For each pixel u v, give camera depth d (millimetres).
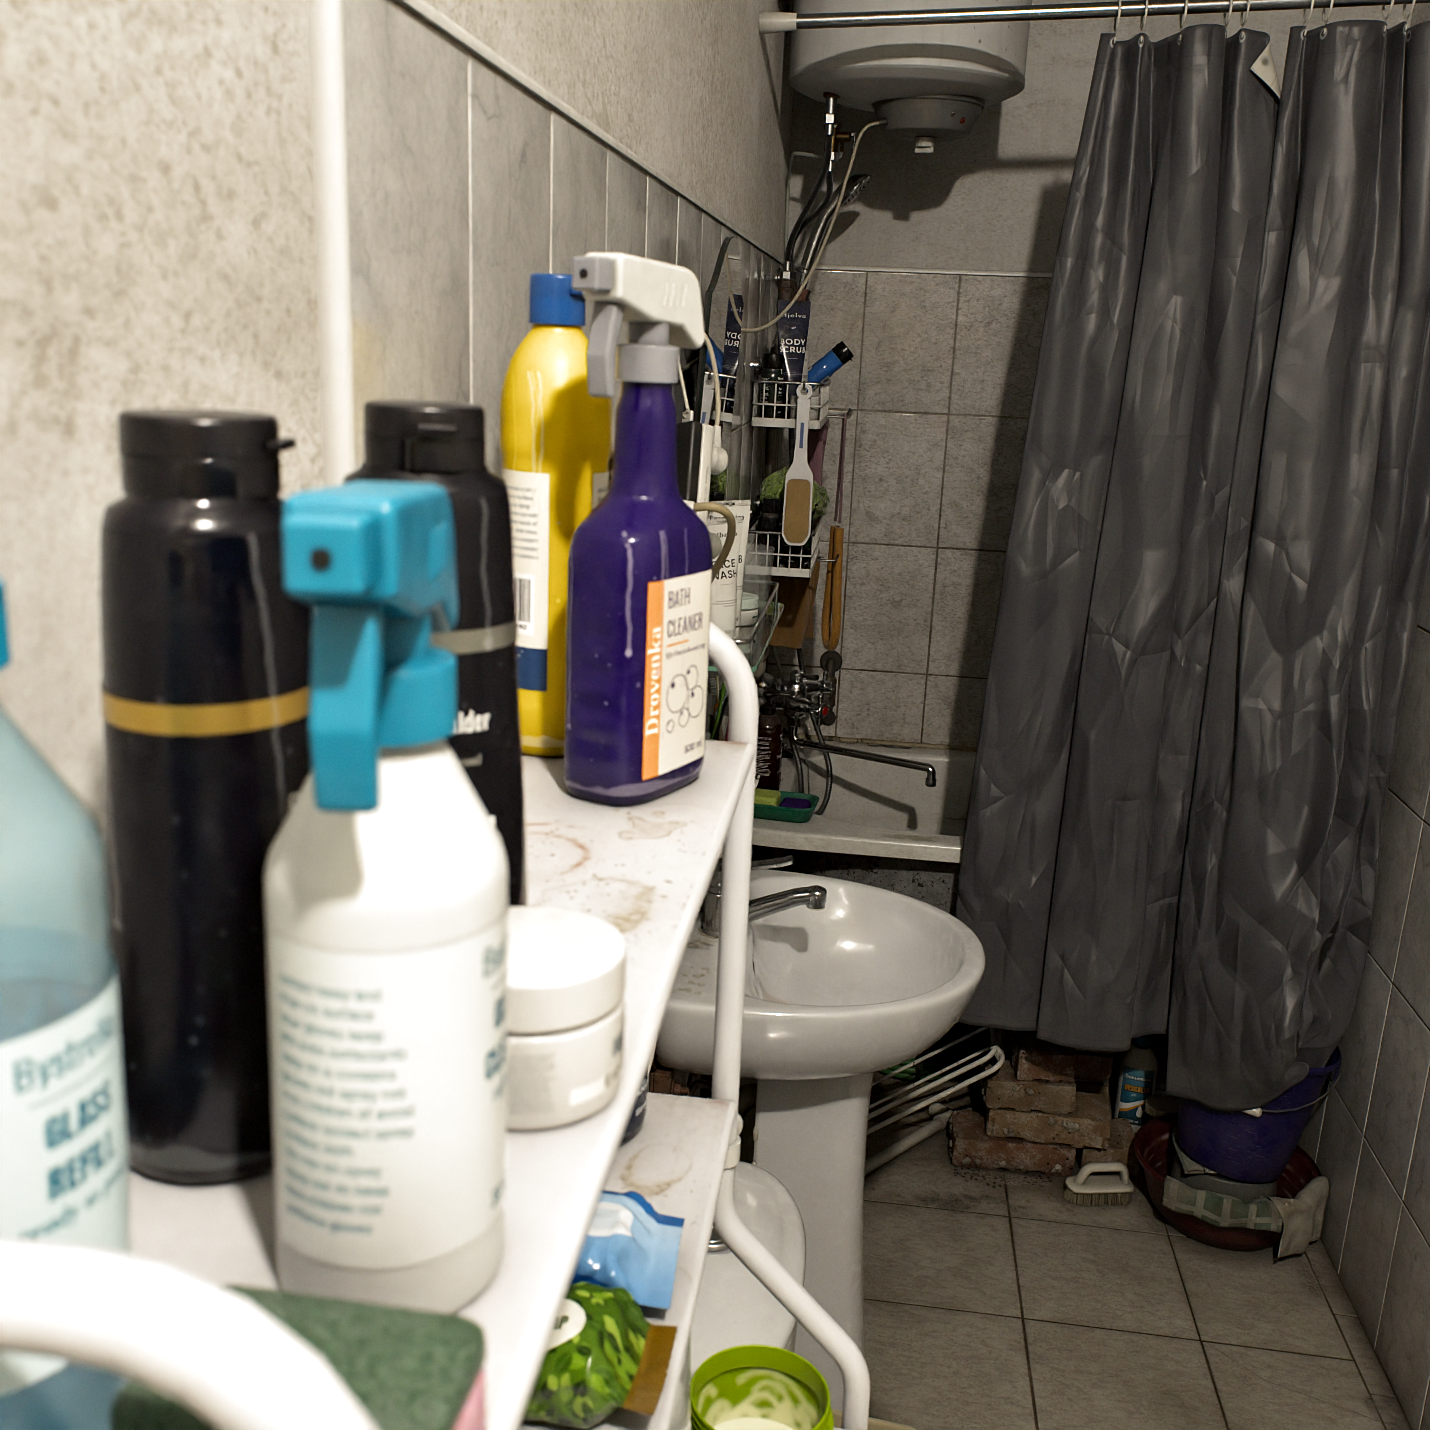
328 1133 351
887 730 3446
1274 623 2469
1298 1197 2708
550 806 774
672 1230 798
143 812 397
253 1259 393
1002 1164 2977
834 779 3348
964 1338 2479
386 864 337
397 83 732
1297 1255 2755
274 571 397
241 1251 396
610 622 748
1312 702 2491
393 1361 314
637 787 773
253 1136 422
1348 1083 2722
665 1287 762
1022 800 2674
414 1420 298
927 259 3179
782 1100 2037
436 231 807
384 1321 326
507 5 948
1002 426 3239
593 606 751
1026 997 2772
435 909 341
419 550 326
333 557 286
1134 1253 2734
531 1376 359
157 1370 254
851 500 3322
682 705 792
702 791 811
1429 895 2418
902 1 2488
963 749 3426
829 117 2694
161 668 387
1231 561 2516
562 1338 676
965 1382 2376
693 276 759
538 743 855
